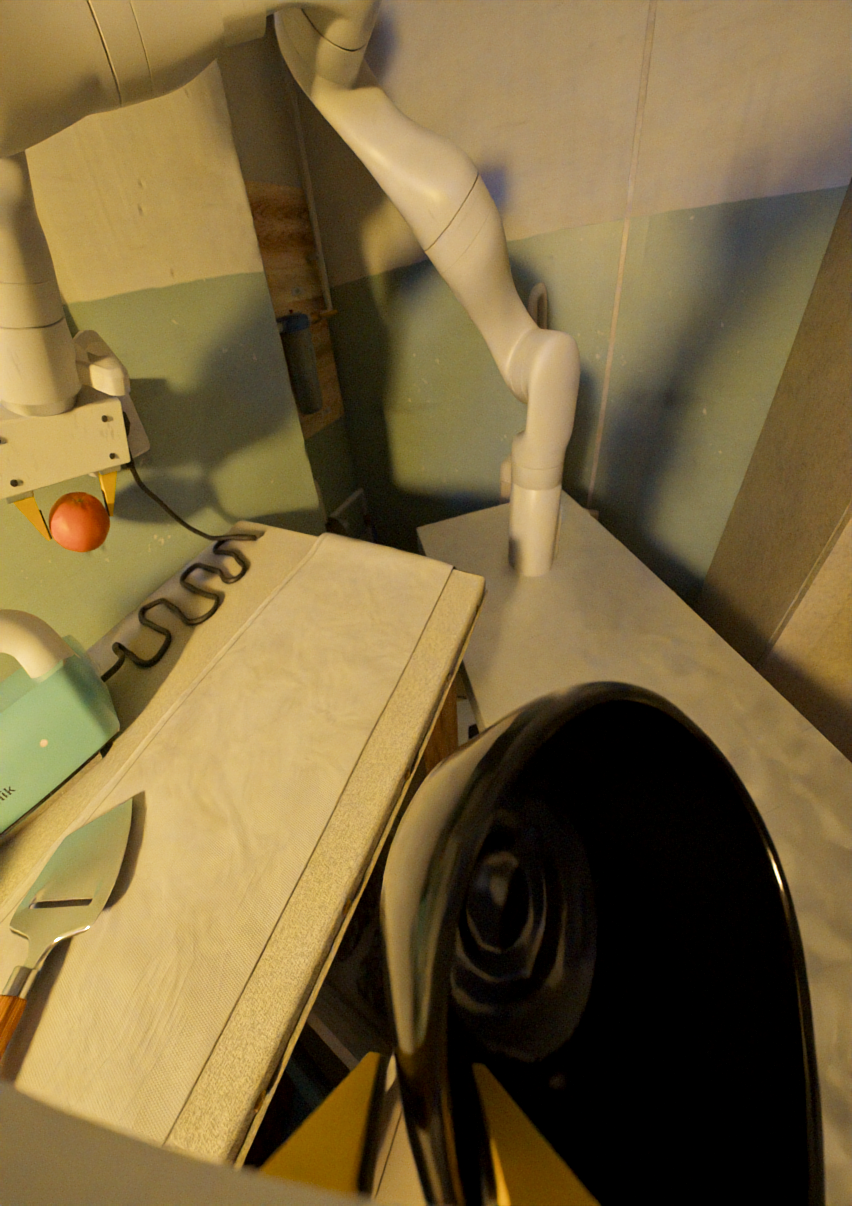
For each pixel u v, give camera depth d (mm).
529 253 938
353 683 302
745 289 725
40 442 268
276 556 486
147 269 409
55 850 227
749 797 81
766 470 785
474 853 60
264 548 511
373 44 850
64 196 320
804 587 592
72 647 296
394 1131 595
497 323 444
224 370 539
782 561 673
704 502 999
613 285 871
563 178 810
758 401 810
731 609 877
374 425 1562
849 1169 156
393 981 63
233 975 168
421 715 271
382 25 819
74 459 300
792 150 582
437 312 1167
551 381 438
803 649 631
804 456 638
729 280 734
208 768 262
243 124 928
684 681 411
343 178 1082
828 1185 154
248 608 410
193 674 345
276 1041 150
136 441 414
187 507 525
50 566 372
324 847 212
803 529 615
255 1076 141
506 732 77
